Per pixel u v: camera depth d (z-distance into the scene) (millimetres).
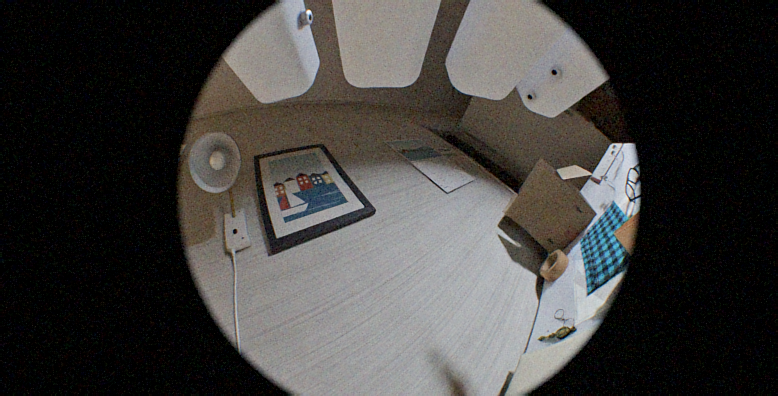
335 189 498
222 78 497
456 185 786
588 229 375
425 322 303
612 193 316
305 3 534
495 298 391
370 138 894
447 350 257
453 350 259
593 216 376
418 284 374
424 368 218
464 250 505
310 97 1089
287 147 598
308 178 488
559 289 336
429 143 1130
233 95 623
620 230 155
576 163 1181
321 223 388
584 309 190
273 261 281
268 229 310
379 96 1548
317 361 175
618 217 237
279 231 325
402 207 565
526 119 1456
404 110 1736
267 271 258
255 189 390
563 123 1184
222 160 214
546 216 516
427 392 177
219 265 201
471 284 412
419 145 1014
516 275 478
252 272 238
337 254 365
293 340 186
